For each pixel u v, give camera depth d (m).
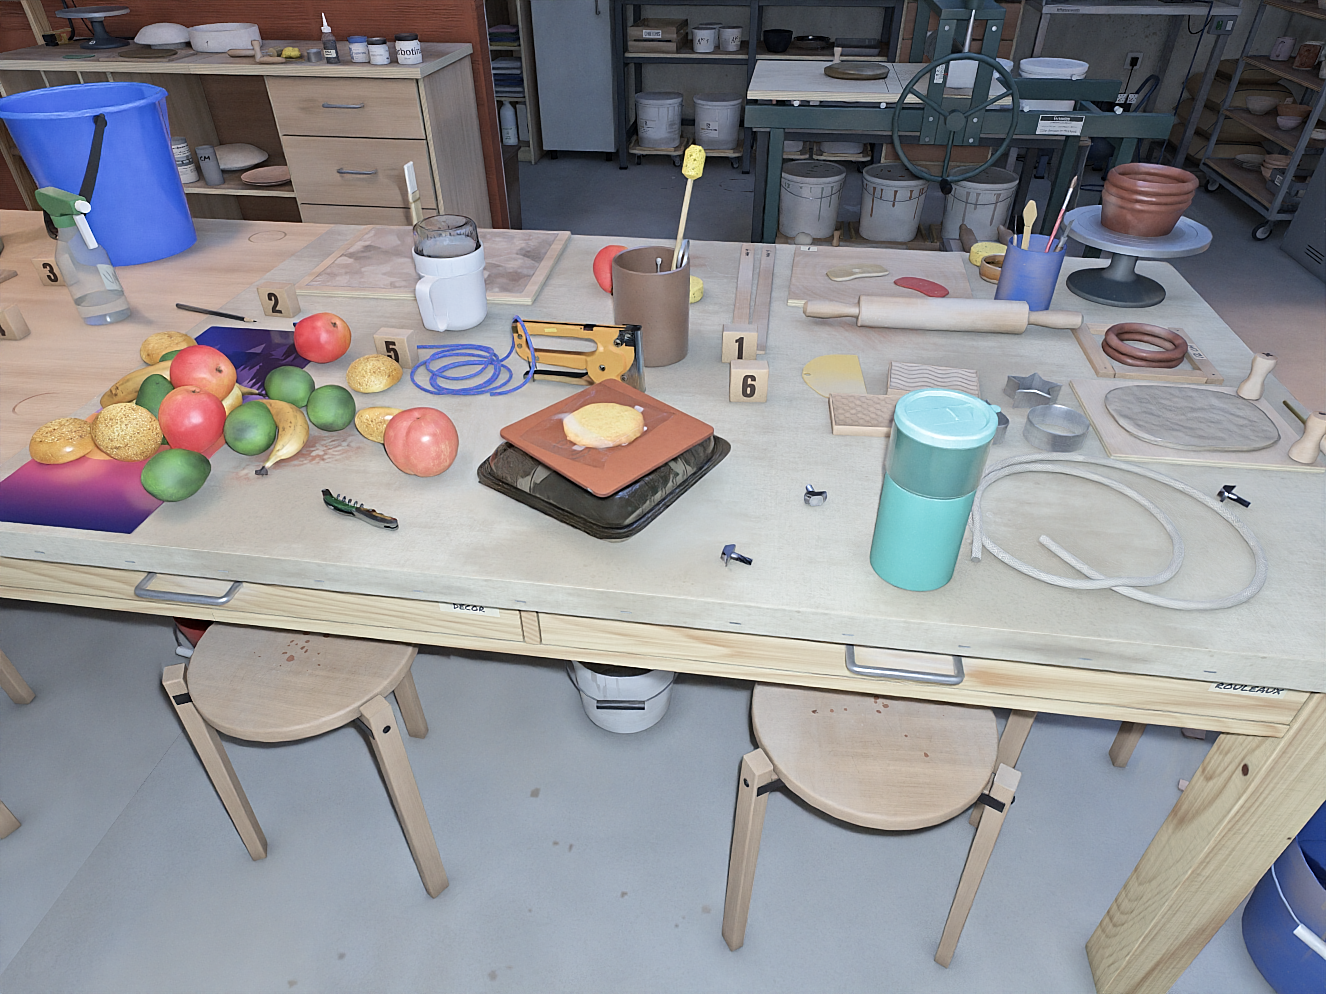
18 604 1.926
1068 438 0.991
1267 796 0.911
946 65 2.290
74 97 1.537
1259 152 4.320
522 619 0.925
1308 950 1.154
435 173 2.705
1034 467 0.966
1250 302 3.245
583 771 1.552
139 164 1.457
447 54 2.674
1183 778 1.531
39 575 1.008
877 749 1.043
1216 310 3.188
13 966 1.279
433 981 1.257
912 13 4.127
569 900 1.355
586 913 1.338
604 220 4.087
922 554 0.780
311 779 1.543
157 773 1.556
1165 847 1.074
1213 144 4.266
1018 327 1.244
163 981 1.260
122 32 3.018
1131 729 1.487
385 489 0.954
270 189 2.851
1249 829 0.948
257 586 0.959
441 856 1.419
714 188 4.501
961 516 0.760
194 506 0.930
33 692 1.715
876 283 1.402
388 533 0.889
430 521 0.905
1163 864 1.076
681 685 1.717
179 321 1.328
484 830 1.457
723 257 1.535
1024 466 0.965
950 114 2.324
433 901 1.356
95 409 1.104
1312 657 0.738
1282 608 0.788
